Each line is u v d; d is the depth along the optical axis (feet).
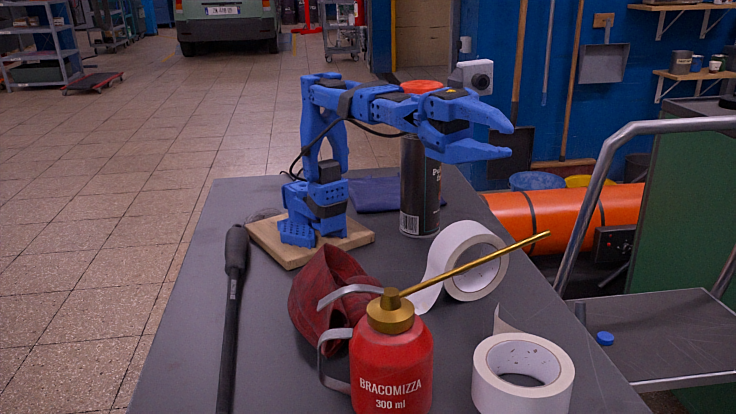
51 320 7.454
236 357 2.007
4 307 7.768
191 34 27.475
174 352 2.041
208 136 15.397
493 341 1.838
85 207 10.979
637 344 3.338
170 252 9.162
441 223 2.997
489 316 2.204
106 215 10.599
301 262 2.585
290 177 3.680
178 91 21.102
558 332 2.100
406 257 2.660
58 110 18.663
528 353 1.848
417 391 1.638
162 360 2.001
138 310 7.626
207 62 27.382
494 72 9.697
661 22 9.703
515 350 1.856
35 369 6.543
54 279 8.443
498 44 9.502
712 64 9.501
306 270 2.207
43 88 22.225
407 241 2.813
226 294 2.395
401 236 2.865
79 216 10.584
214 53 30.186
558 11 9.403
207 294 2.398
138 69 25.925
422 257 2.657
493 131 9.895
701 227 4.683
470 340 2.067
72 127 16.601
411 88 2.540
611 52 9.677
